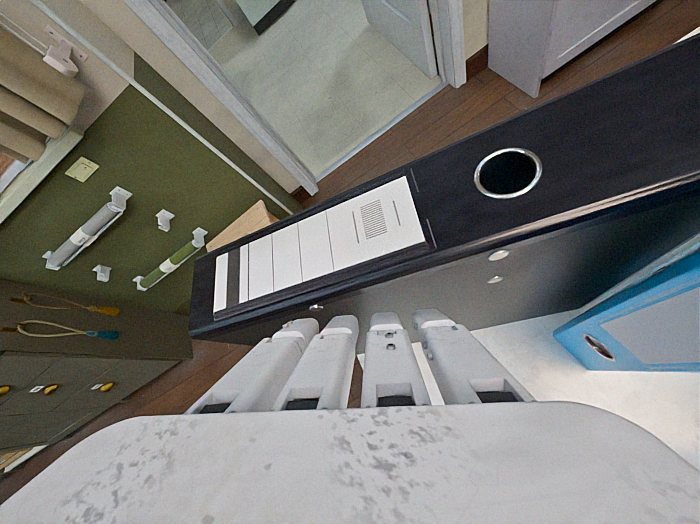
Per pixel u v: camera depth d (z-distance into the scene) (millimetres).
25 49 580
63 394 1322
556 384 318
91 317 1253
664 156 108
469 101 1326
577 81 1127
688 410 269
